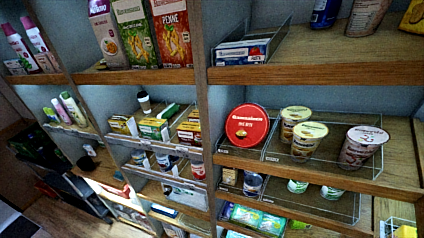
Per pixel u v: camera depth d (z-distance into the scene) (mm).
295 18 645
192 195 1122
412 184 523
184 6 473
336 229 721
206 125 657
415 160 568
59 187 2064
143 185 1461
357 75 390
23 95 1191
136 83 675
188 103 1090
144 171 1129
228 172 880
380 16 444
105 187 1808
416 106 658
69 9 744
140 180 1413
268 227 1017
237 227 1078
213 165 804
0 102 2257
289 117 643
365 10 442
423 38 408
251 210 1047
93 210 2235
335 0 516
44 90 1276
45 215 2642
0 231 2622
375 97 692
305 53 483
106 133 1048
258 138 702
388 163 580
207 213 1193
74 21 770
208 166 805
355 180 553
